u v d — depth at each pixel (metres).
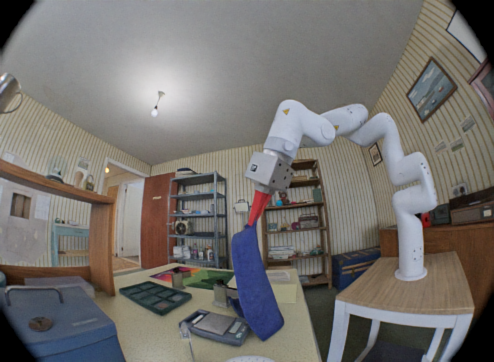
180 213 2.283
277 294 0.374
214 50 1.015
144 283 0.387
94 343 0.058
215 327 0.205
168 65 1.084
